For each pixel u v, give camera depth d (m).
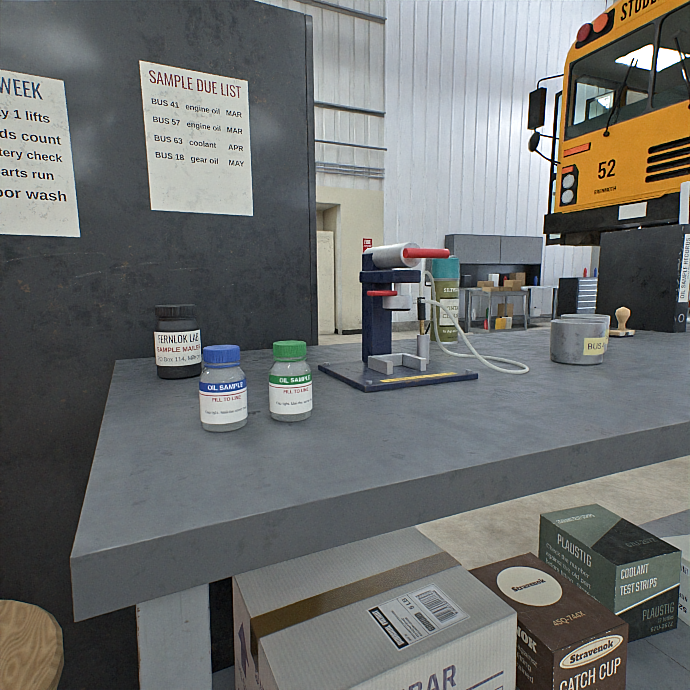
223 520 0.303
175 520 0.304
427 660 0.727
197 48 0.956
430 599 0.837
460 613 0.803
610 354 0.937
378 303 0.773
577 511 1.308
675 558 1.128
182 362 0.724
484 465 0.393
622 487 2.390
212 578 0.304
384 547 0.997
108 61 0.896
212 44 0.967
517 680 0.988
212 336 1.036
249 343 1.073
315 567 0.932
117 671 1.040
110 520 0.306
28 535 0.935
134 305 0.962
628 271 1.372
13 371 0.891
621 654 0.967
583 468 0.446
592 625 0.958
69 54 0.870
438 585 0.877
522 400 0.591
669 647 1.101
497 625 0.791
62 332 0.915
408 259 0.683
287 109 1.046
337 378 0.718
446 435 0.461
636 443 0.475
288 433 0.470
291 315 1.108
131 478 0.369
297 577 0.902
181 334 0.719
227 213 1.017
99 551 0.273
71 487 0.956
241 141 1.012
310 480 0.361
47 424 0.924
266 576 0.905
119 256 0.940
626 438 0.468
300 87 1.052
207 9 0.956
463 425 0.492
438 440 0.447
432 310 1.101
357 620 0.790
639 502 2.235
